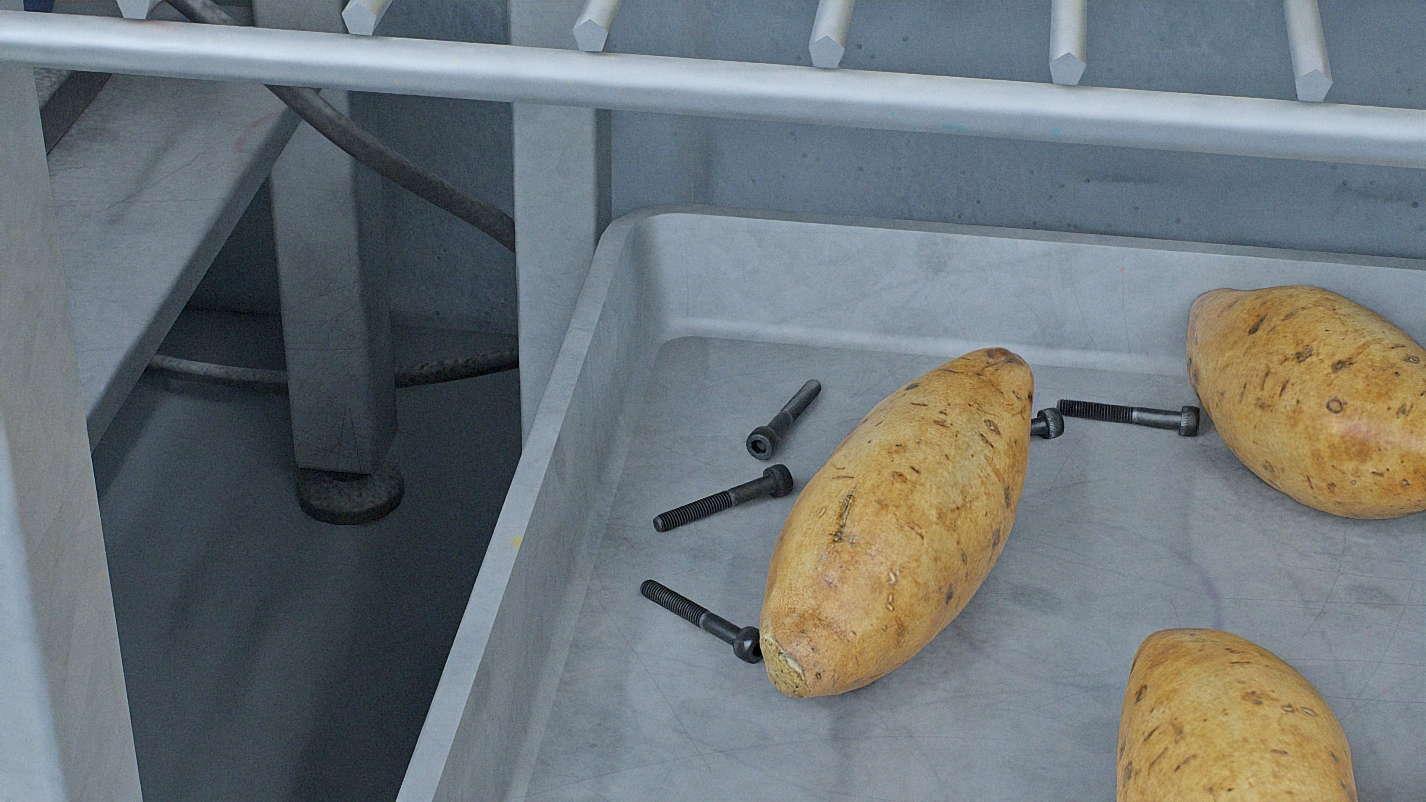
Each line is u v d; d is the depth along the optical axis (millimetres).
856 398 697
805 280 718
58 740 319
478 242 986
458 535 891
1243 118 249
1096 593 621
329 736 796
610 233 703
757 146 946
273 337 1007
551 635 597
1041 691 587
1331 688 590
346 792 773
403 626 845
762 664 595
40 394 302
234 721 801
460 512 903
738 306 724
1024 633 606
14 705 315
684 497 654
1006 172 937
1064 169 933
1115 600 618
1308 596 621
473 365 887
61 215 693
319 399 871
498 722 548
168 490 913
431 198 728
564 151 714
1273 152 250
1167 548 638
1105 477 665
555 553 605
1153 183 931
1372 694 588
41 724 316
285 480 919
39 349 301
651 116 945
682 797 554
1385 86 898
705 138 950
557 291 740
